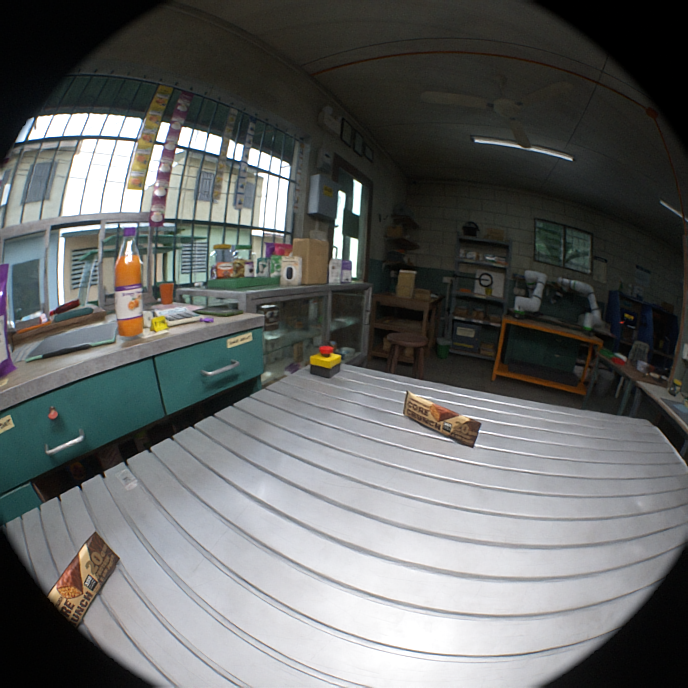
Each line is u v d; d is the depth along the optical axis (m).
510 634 0.092
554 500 0.278
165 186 0.706
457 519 0.289
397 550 0.247
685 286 0.424
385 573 0.214
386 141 2.386
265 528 0.267
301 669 0.087
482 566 0.203
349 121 1.824
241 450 0.418
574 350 2.528
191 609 0.121
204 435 0.456
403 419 0.563
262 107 1.014
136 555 0.156
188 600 0.131
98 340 0.357
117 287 0.353
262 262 1.135
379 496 0.343
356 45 0.809
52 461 0.190
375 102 1.578
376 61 0.983
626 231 1.988
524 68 0.598
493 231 2.979
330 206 1.754
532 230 2.921
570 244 3.132
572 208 2.463
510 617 0.119
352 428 0.522
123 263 0.346
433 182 3.421
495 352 3.520
